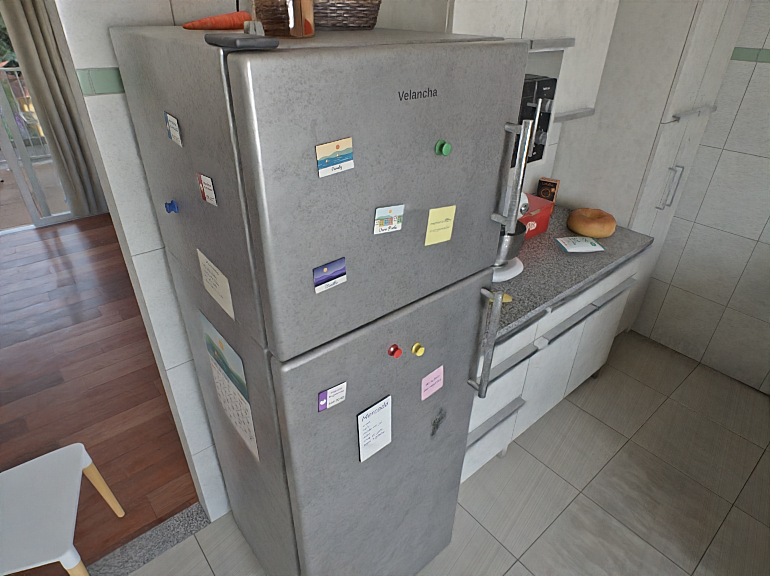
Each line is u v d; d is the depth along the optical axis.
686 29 1.829
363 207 0.787
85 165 4.222
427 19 1.145
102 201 4.408
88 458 1.639
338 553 1.226
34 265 3.622
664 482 2.073
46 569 1.701
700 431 2.330
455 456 1.465
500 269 1.789
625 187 2.206
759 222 2.343
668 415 2.418
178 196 0.961
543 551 1.797
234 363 1.043
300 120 0.645
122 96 1.081
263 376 0.912
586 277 1.823
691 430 2.335
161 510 1.907
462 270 1.061
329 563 1.216
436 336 1.104
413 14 1.173
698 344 2.763
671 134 2.094
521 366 1.816
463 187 0.940
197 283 1.074
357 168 0.745
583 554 1.791
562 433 2.300
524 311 1.609
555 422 2.360
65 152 4.079
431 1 1.119
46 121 3.926
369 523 1.271
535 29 1.293
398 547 1.465
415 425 1.214
